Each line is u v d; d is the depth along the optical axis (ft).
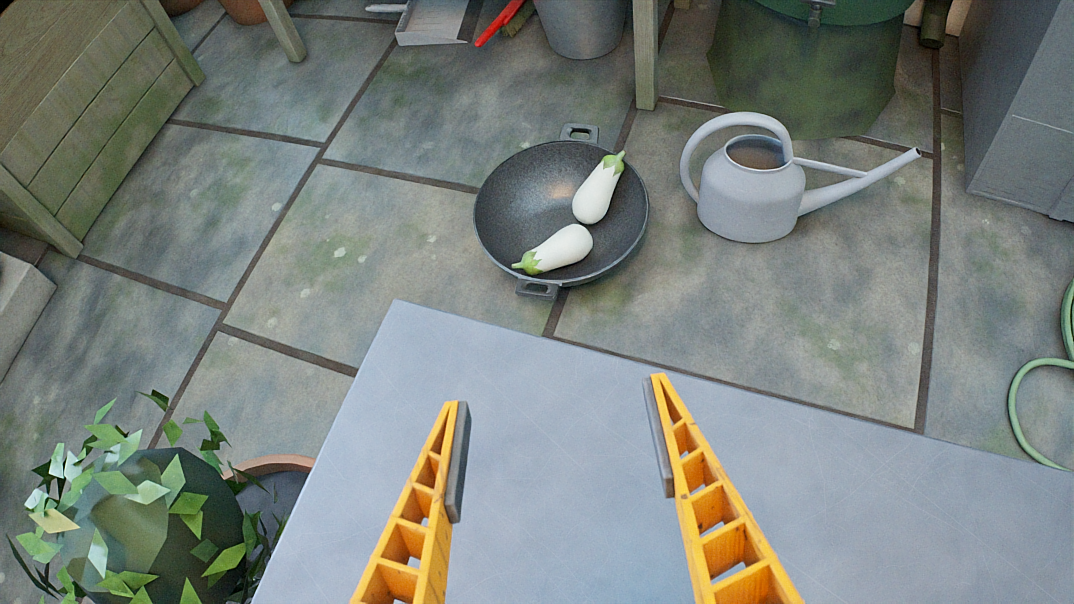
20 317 5.118
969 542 1.333
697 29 5.852
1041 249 4.316
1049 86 3.585
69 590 1.797
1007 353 3.995
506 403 1.668
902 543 1.362
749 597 0.333
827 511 1.428
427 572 0.361
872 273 4.435
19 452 4.669
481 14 6.353
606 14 5.360
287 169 5.680
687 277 4.625
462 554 1.500
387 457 1.640
